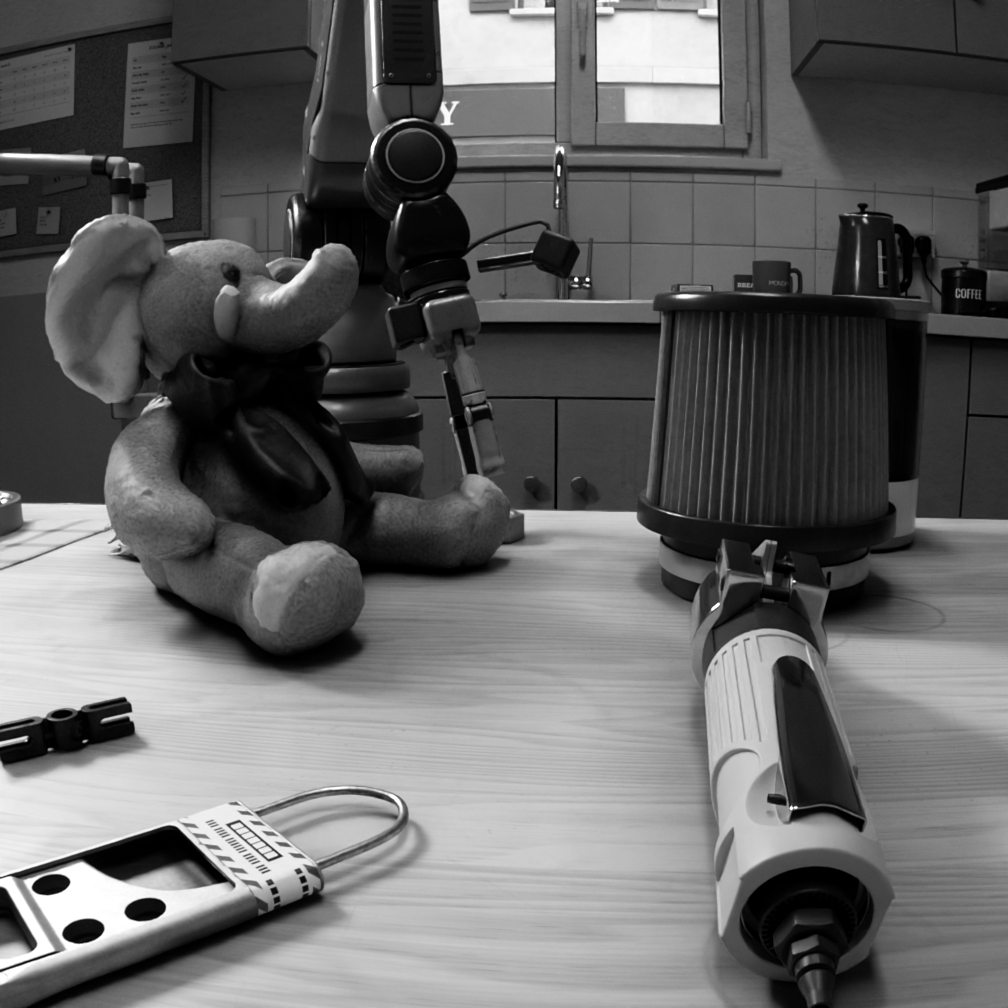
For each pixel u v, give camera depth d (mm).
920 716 342
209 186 2294
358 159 807
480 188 2246
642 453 1779
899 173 2147
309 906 231
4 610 469
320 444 510
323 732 336
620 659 411
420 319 608
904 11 1770
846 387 443
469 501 545
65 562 570
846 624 453
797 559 330
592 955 213
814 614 311
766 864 188
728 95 2204
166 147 2278
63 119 2280
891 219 1914
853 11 1783
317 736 333
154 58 2225
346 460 512
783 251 2215
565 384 1763
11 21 2233
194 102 2246
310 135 789
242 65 2011
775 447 445
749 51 2192
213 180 2298
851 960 194
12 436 2502
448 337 599
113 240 459
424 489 1831
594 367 1752
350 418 859
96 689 368
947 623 450
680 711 355
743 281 2123
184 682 380
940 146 2120
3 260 2390
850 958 194
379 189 597
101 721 338
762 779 218
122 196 879
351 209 857
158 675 386
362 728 341
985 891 227
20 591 505
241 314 482
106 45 2226
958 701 354
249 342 489
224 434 477
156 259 487
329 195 830
